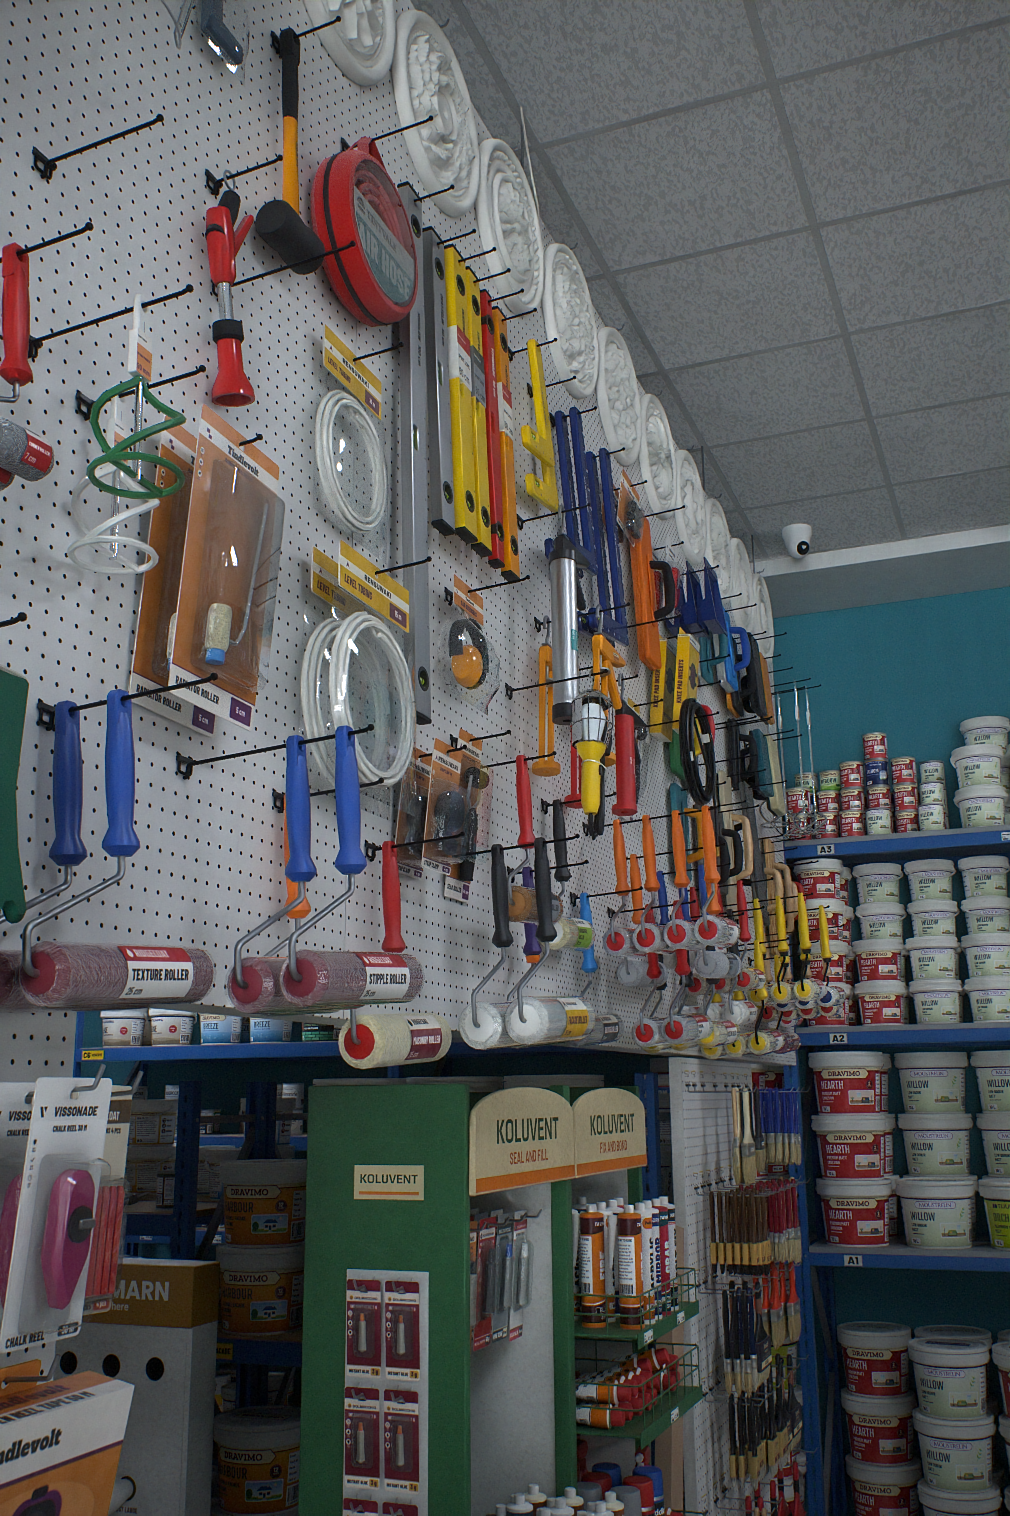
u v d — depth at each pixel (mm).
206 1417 2593
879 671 6467
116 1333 2636
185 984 1429
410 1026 2034
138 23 1757
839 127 3428
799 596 6428
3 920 1319
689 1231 3671
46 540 1490
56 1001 1263
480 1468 2652
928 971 5488
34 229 1523
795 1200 4253
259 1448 4049
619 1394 2655
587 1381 2734
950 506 5647
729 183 3634
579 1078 3941
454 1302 2216
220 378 1806
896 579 6229
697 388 4684
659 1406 2822
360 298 2179
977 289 4125
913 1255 5265
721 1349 3866
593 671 2856
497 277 2932
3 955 1292
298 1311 4206
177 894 1652
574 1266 2840
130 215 1699
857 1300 5900
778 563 6167
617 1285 2858
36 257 1521
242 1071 7246
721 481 5389
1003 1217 5212
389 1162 2310
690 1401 2912
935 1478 5117
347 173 2129
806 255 3949
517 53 3174
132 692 1594
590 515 3184
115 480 1529
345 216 2114
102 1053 6823
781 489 5471
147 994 1377
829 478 5378
